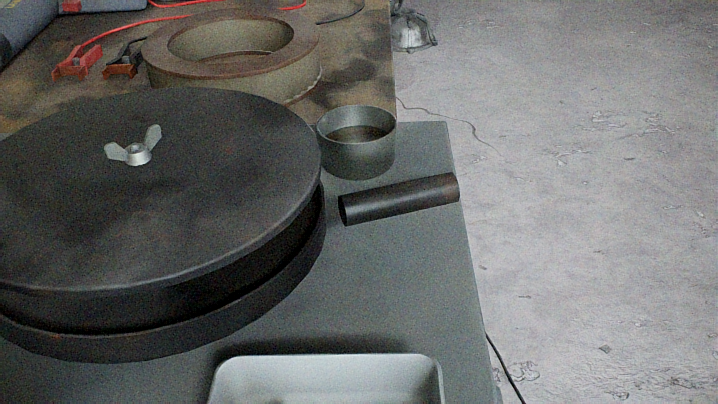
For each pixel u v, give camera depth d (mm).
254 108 462
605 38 2860
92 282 324
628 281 1651
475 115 2361
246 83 693
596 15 3076
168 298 388
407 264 436
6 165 413
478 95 2482
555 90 2490
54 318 379
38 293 325
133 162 398
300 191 379
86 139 432
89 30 939
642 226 1823
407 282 422
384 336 386
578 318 1558
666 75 2554
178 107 465
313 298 414
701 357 1451
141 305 385
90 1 968
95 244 345
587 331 1525
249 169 397
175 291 393
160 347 348
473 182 2025
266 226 354
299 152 413
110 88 785
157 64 708
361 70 797
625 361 1451
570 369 1439
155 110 463
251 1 1010
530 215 1882
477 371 363
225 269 407
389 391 345
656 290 1622
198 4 1008
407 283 422
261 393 348
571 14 3099
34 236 353
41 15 912
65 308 385
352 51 844
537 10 3157
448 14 3161
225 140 424
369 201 427
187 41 804
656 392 1382
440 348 377
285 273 375
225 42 836
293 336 389
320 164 405
